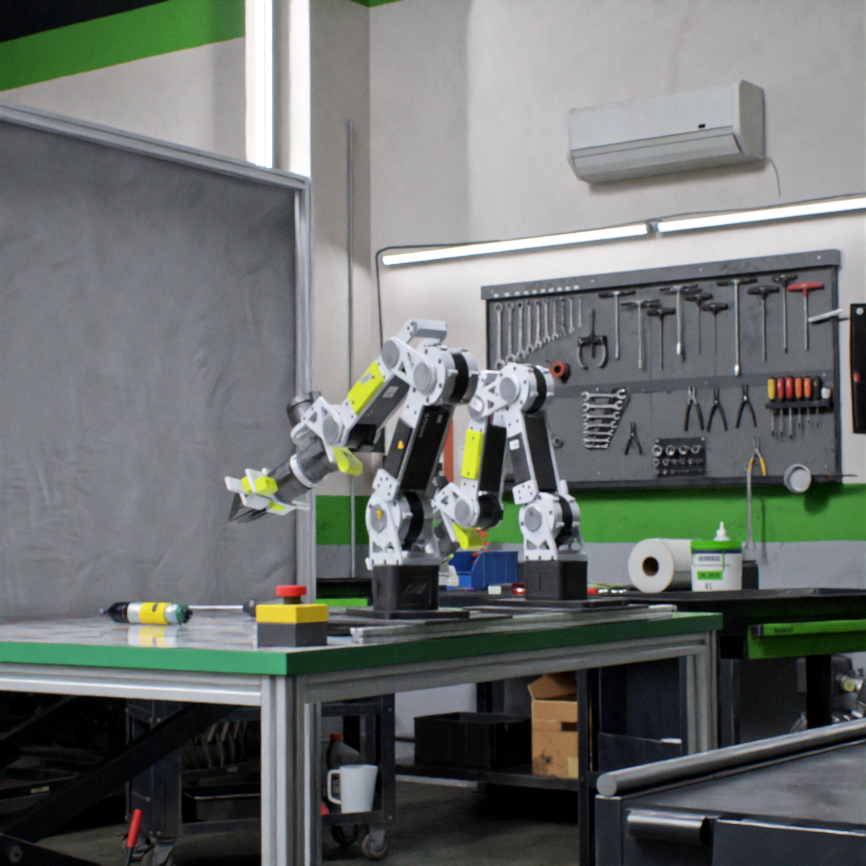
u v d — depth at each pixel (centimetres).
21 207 327.0
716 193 711.8
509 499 763.3
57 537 328.8
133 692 243.8
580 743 425.0
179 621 300.2
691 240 717.4
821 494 680.5
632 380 728.1
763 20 702.9
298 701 231.1
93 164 341.7
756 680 693.0
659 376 720.9
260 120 781.2
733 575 618.5
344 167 799.9
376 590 267.2
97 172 342.8
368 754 694.7
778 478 680.6
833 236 682.0
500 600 303.0
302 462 284.2
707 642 327.1
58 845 630.9
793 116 693.7
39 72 948.3
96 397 341.1
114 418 344.7
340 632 267.1
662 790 170.6
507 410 309.2
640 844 163.2
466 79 785.5
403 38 806.9
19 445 324.1
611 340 734.6
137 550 346.5
